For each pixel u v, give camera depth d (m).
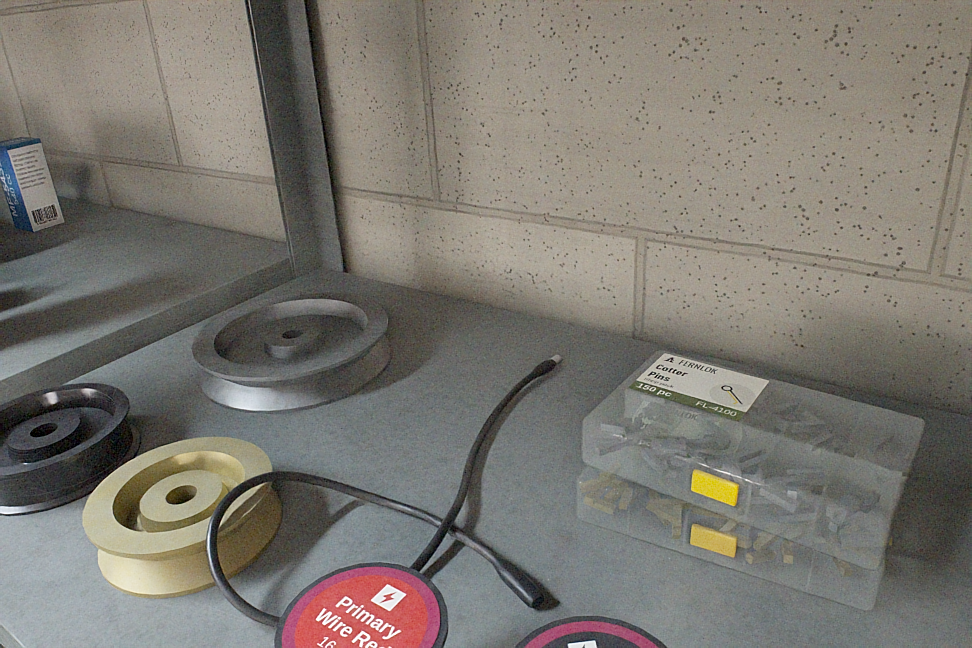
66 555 0.382
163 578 0.352
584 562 0.360
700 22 0.469
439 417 0.489
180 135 0.853
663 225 0.542
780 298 0.511
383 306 0.666
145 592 0.351
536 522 0.389
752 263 0.513
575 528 0.383
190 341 0.621
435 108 0.621
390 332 0.615
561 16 0.523
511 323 0.617
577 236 0.589
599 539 0.374
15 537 0.397
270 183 0.790
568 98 0.545
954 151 0.414
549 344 0.578
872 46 0.418
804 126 0.457
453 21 0.576
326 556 0.373
